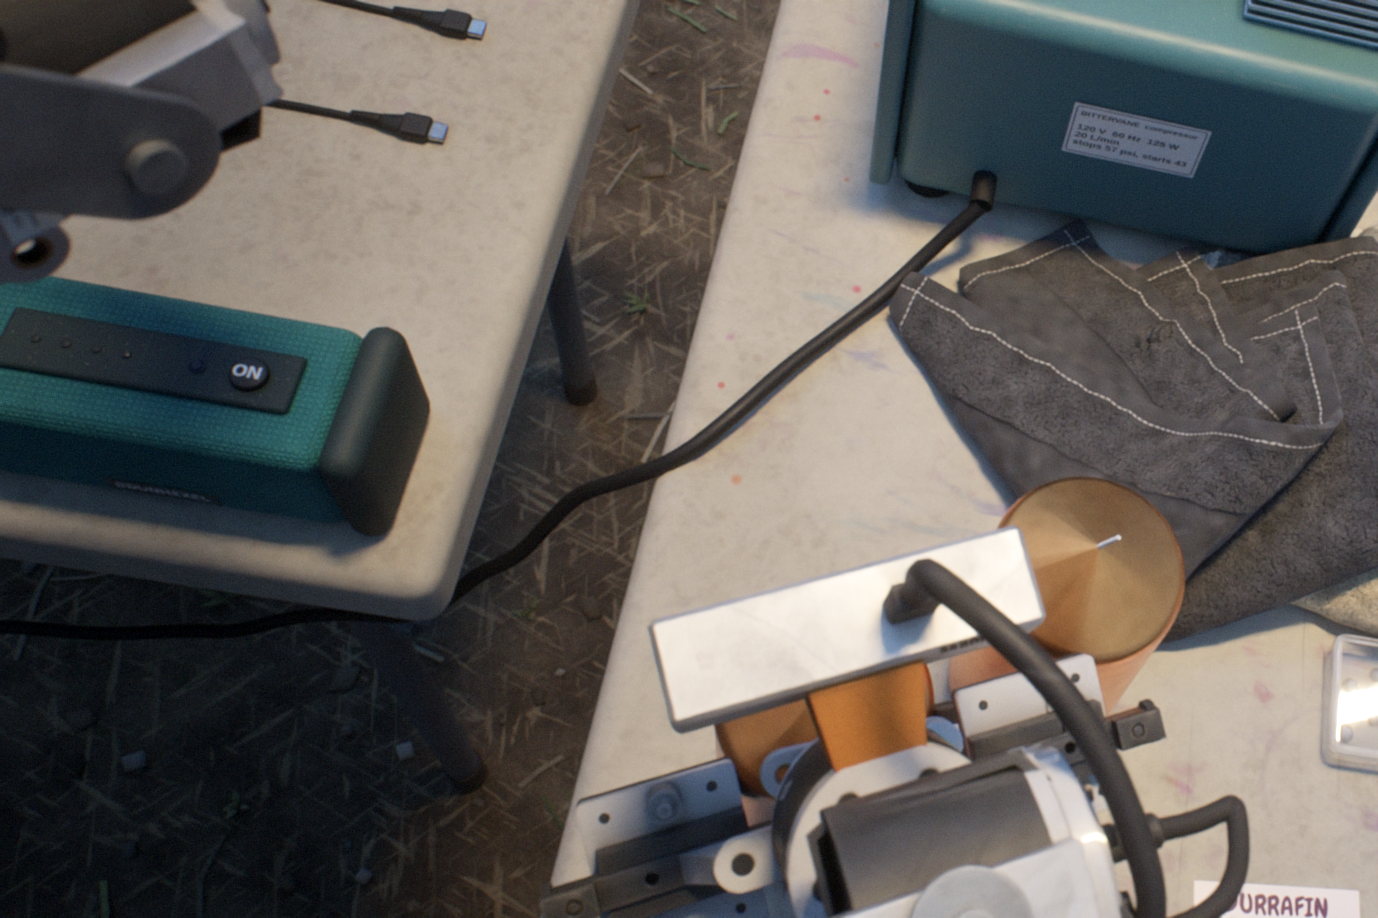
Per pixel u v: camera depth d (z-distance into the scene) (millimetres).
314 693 1292
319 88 714
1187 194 728
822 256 734
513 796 1292
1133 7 651
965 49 653
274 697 1284
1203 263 755
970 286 730
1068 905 315
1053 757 347
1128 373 708
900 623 378
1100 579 538
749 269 723
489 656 1336
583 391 1429
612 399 1462
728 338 705
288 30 723
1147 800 656
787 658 370
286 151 696
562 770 1309
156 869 1211
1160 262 758
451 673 1323
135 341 577
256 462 576
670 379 1484
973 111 688
